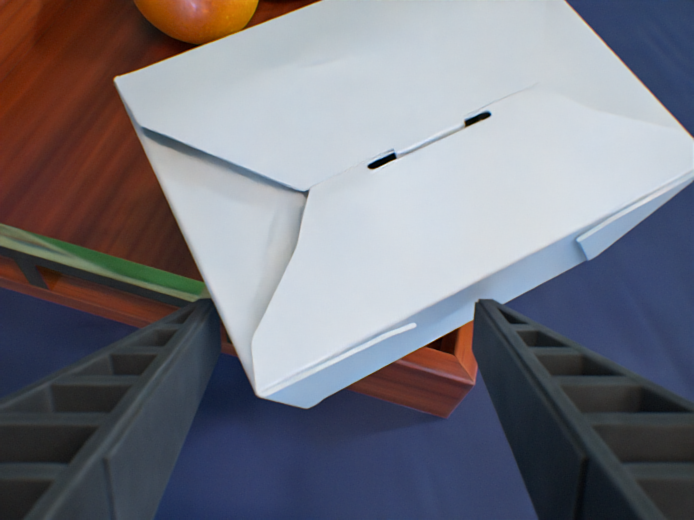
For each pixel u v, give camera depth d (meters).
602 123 0.154
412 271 0.139
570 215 0.146
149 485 0.101
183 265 0.274
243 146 0.149
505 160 0.149
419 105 0.153
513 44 0.161
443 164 0.147
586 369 0.119
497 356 0.132
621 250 0.321
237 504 0.230
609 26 0.432
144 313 0.256
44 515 0.069
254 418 0.249
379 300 0.137
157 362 0.113
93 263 0.231
